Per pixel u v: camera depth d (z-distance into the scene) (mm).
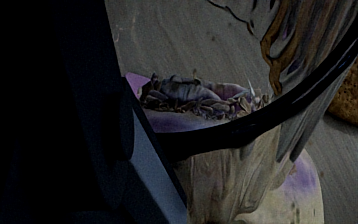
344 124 362
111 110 59
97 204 59
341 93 353
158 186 84
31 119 53
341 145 359
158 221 89
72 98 52
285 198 230
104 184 59
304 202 237
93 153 56
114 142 59
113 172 62
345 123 362
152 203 83
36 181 58
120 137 59
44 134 54
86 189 58
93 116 57
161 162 86
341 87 353
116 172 63
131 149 62
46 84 51
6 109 56
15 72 51
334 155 356
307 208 237
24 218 55
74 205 59
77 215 67
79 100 54
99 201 59
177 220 95
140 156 76
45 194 58
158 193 84
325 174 352
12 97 52
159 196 84
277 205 227
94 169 57
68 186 57
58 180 57
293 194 233
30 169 56
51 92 52
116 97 60
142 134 77
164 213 87
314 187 245
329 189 351
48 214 60
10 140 54
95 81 58
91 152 56
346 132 361
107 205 60
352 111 356
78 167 56
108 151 60
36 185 58
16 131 54
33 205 57
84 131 54
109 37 62
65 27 51
